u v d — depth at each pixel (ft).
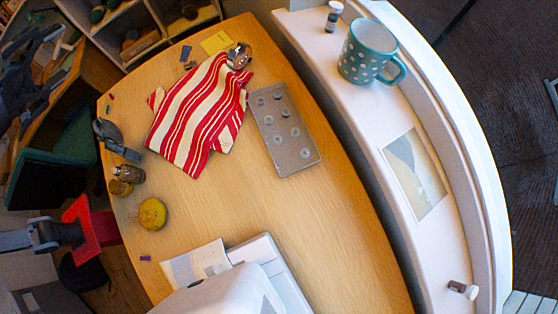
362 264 1.250
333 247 1.268
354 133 1.065
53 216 3.497
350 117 1.026
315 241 1.273
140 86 1.435
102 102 1.418
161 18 2.572
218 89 1.383
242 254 1.011
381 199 1.329
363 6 0.919
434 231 0.931
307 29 1.109
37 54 1.216
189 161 1.316
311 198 1.313
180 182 1.317
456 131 0.809
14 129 1.327
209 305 0.378
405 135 1.004
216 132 1.306
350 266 1.248
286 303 0.973
